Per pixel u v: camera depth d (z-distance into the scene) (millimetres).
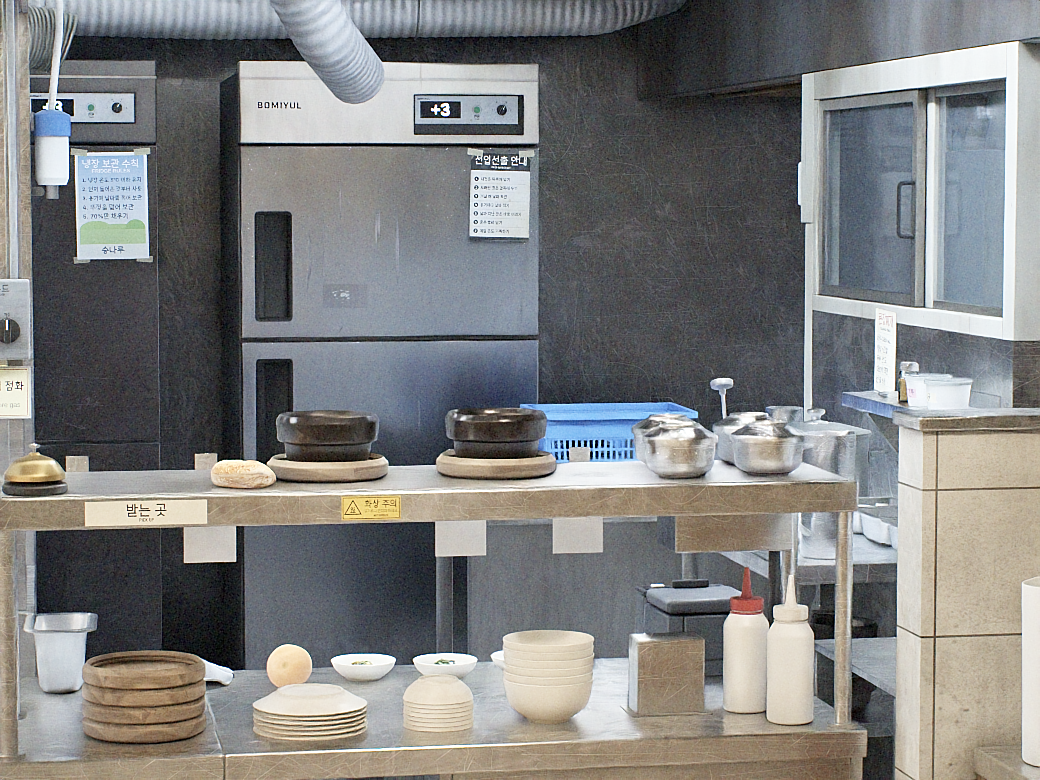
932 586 3528
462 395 7596
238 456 7620
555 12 7630
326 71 6162
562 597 6225
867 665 3873
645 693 3747
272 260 7500
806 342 6667
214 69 8266
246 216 7444
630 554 6247
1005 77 5277
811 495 3628
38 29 6314
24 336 4912
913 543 3554
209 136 8279
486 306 7589
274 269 7503
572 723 3696
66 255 7361
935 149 5797
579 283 8532
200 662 3617
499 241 7582
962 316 5538
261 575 7530
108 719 3552
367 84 6343
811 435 5326
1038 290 5254
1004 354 5300
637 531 6246
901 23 5902
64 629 4032
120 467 7433
